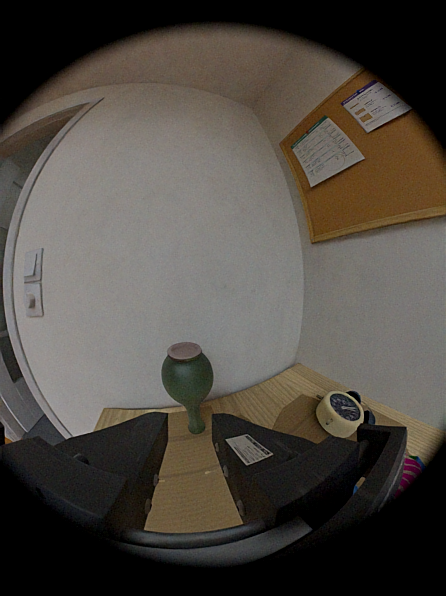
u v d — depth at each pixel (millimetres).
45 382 107
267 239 322
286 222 353
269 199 325
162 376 141
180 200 236
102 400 182
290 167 304
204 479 65
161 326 241
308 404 190
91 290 184
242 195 289
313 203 281
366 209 131
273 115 220
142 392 225
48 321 134
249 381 331
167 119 172
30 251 93
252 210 302
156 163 200
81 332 174
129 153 166
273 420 178
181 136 206
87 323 181
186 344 184
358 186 124
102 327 195
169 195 226
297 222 376
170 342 248
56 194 105
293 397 232
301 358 383
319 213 272
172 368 137
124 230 201
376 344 139
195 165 236
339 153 117
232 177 276
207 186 254
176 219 237
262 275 319
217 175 260
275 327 348
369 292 171
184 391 126
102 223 179
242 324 305
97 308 190
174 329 250
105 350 196
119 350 209
